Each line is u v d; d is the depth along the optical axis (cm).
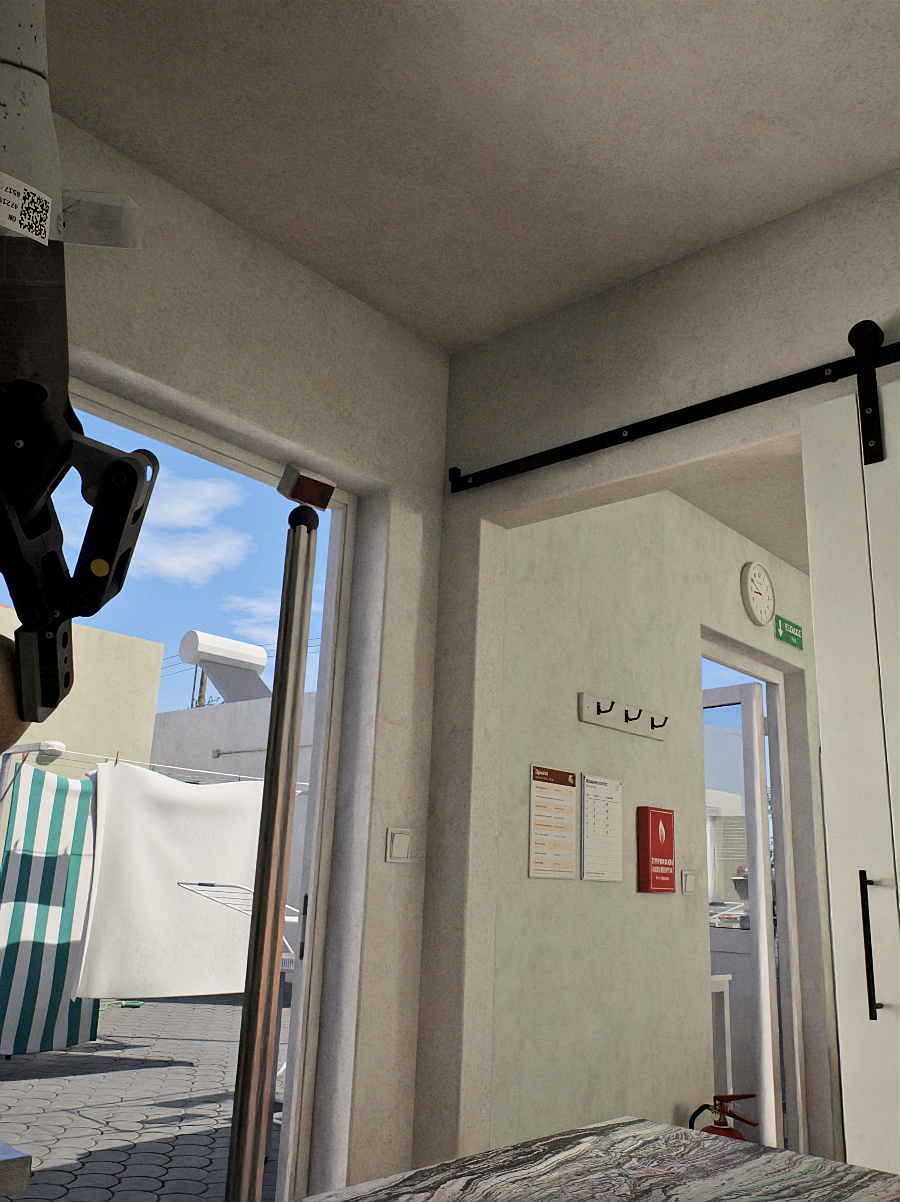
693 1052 328.7
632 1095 298.9
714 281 231.3
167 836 577.8
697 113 194.7
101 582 34.5
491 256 241.9
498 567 266.8
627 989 305.7
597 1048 289.4
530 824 281.3
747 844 441.2
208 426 230.4
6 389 32.5
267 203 226.3
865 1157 162.7
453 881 240.5
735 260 228.8
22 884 578.8
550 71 186.1
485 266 245.9
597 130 200.2
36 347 32.0
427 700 257.9
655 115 195.6
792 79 185.6
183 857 583.3
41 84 30.9
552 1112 269.7
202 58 186.6
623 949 307.4
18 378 31.7
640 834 323.1
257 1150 73.3
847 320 206.2
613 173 212.0
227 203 226.9
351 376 255.5
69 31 181.9
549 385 258.7
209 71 189.6
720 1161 97.8
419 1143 228.7
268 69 188.5
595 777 309.5
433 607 265.4
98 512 33.7
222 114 200.2
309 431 241.2
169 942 567.5
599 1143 102.7
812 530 195.0
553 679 301.9
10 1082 521.6
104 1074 551.8
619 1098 293.7
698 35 176.9
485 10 173.7
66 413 34.3
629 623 341.1
